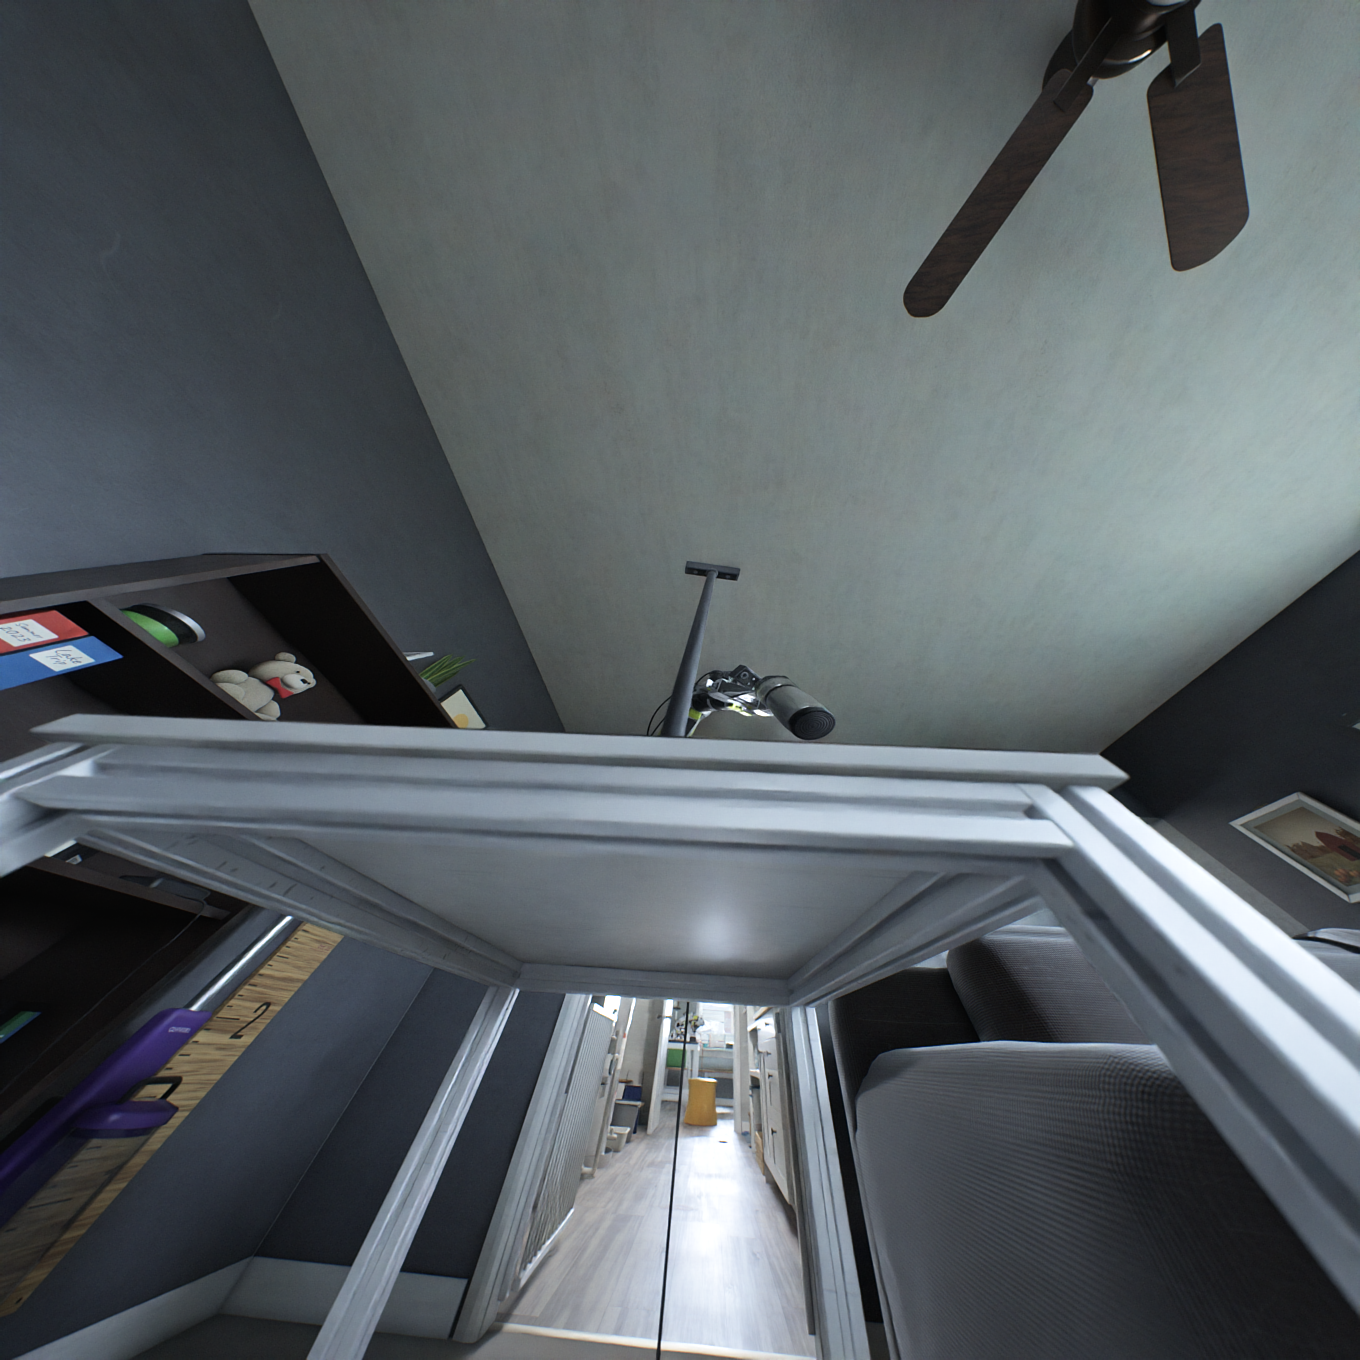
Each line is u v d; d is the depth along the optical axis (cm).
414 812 16.5
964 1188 36.0
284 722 21.4
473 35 92.0
